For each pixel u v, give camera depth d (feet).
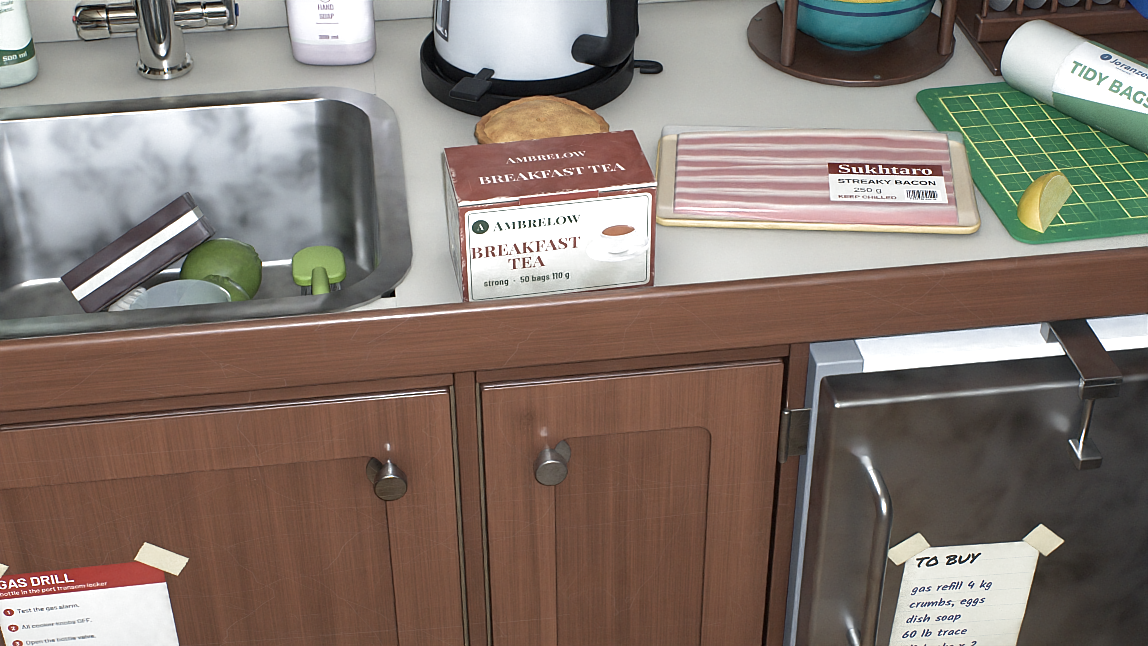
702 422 4.175
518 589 4.409
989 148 4.513
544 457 4.111
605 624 4.534
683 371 4.080
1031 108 4.687
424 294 4.003
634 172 3.895
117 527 4.127
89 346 3.773
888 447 4.084
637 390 4.092
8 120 4.673
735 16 5.182
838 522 4.201
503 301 3.874
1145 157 4.471
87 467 4.003
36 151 4.728
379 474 4.073
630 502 4.302
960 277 3.986
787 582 4.532
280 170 4.857
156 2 4.750
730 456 4.249
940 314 4.040
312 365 3.882
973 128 4.600
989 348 4.148
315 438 4.044
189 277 4.698
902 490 4.169
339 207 4.930
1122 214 4.247
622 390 4.086
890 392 4.022
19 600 4.214
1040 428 4.114
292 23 4.871
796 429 4.230
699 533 4.394
